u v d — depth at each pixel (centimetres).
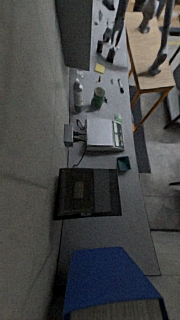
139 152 187.0
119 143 78.4
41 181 27.3
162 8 257.5
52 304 52.2
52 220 40.7
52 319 47.1
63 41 64.0
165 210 163.1
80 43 64.4
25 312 27.1
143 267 62.3
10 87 17.0
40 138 26.3
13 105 17.2
